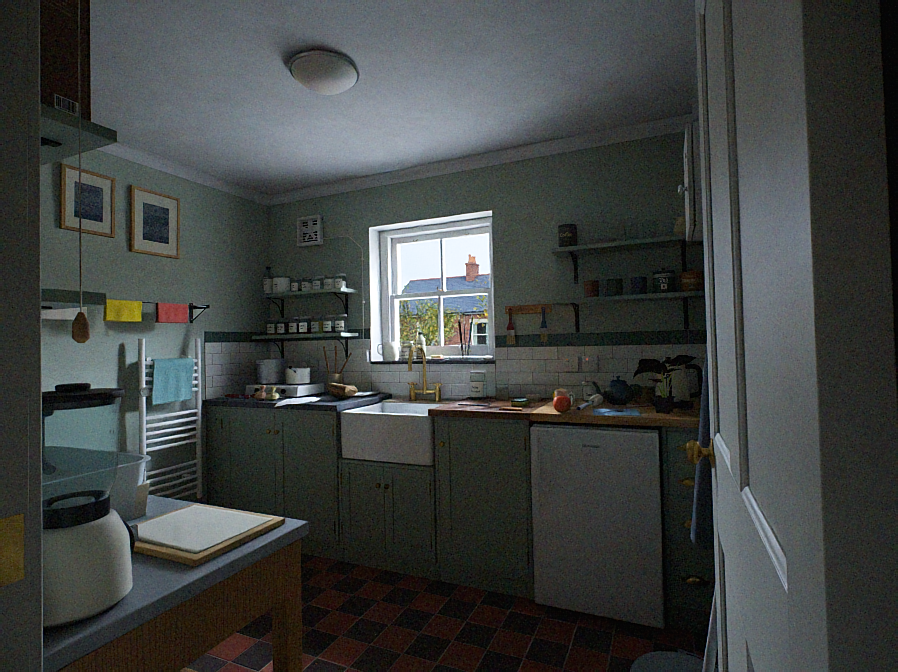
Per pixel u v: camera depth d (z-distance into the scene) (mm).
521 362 2904
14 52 602
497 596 2351
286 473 2906
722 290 811
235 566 1003
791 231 322
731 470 693
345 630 2102
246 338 3511
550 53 1948
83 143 888
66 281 2475
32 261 618
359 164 3100
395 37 1823
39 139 629
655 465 2002
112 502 1196
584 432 2122
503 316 2962
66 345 2466
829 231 276
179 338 3038
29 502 607
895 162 480
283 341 3664
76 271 2518
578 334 2768
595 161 2747
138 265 2816
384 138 2717
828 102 277
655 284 2474
